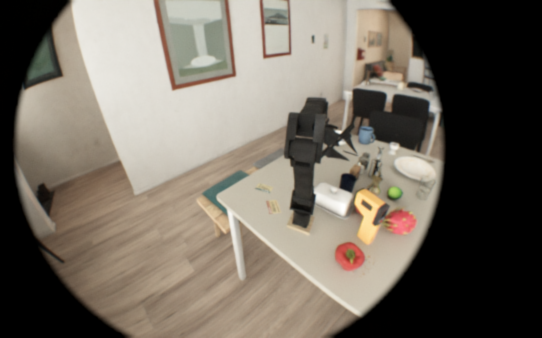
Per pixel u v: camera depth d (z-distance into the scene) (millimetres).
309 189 551
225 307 1050
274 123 3266
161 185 2271
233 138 2798
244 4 2226
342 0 3471
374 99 2038
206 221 1695
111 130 1795
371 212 518
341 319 870
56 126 2328
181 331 936
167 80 1980
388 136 1421
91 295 1119
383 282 438
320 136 417
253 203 809
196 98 2247
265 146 2850
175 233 1609
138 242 1551
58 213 1952
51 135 2315
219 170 2414
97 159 2793
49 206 2070
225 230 1058
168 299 1116
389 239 556
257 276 1205
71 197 2220
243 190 892
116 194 2199
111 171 2718
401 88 2180
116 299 1111
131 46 1672
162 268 1322
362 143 1124
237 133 2816
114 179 2509
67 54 2157
